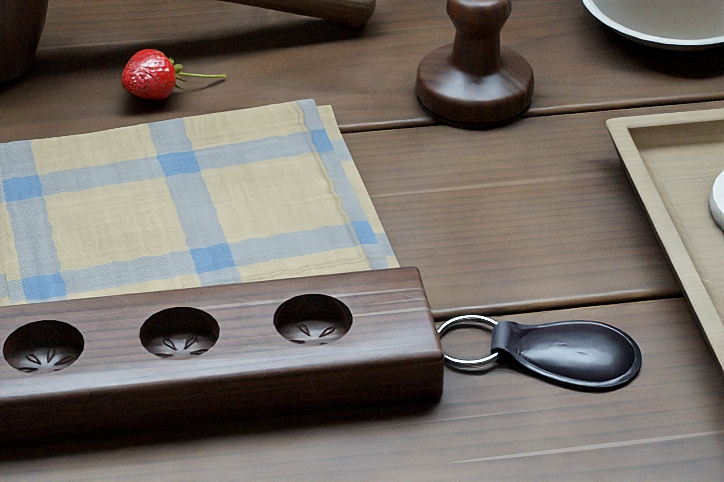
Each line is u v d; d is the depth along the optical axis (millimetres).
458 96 883
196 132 873
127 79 888
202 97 910
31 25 893
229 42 951
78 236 812
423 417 727
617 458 709
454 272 800
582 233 823
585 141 881
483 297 787
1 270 795
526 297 787
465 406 732
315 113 884
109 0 985
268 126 877
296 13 942
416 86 907
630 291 791
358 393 724
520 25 966
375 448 713
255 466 705
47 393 699
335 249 805
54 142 867
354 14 946
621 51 946
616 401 735
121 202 832
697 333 769
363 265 797
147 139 869
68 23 965
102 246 806
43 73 926
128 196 836
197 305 741
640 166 827
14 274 789
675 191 834
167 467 704
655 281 796
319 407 725
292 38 955
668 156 856
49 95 910
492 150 875
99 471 702
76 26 963
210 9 978
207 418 719
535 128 890
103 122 892
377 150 874
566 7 982
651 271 802
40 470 702
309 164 857
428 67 901
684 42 914
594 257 809
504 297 787
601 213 835
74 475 700
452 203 841
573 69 932
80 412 706
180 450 711
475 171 861
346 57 940
